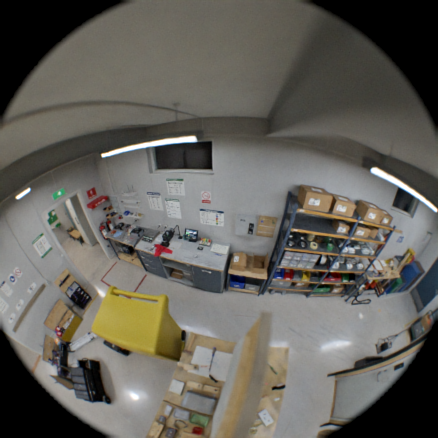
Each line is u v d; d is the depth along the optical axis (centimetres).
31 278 95.5
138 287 270.6
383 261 175.0
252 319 219.1
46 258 140.7
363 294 199.9
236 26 9.7
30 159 39.1
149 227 305.0
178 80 40.3
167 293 265.9
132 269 311.6
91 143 103.2
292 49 14.2
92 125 69.7
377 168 46.1
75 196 284.4
